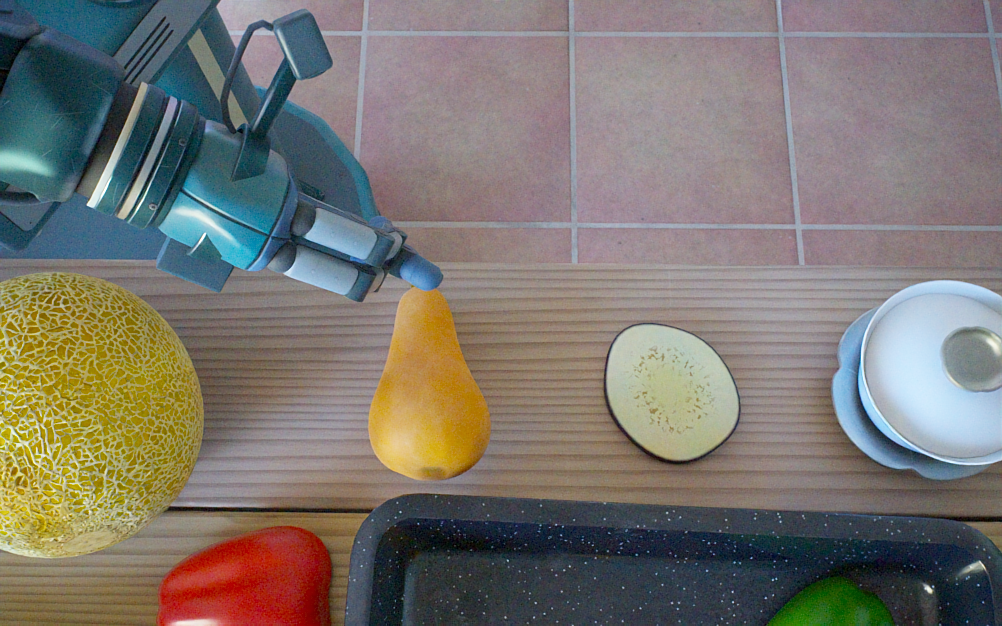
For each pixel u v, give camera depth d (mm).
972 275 579
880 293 576
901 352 498
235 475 547
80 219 1273
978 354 483
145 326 473
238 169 403
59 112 371
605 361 565
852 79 1599
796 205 1531
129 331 462
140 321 474
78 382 432
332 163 1293
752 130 1572
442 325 537
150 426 451
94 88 379
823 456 546
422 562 525
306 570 509
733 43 1624
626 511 493
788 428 551
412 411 488
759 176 1546
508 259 1508
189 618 499
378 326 574
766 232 1516
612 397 549
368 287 449
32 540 443
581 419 555
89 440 430
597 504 494
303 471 548
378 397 504
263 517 539
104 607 525
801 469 544
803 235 1513
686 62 1614
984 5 1641
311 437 554
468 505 495
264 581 501
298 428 555
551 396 559
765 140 1566
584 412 556
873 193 1534
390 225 477
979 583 486
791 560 517
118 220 1272
